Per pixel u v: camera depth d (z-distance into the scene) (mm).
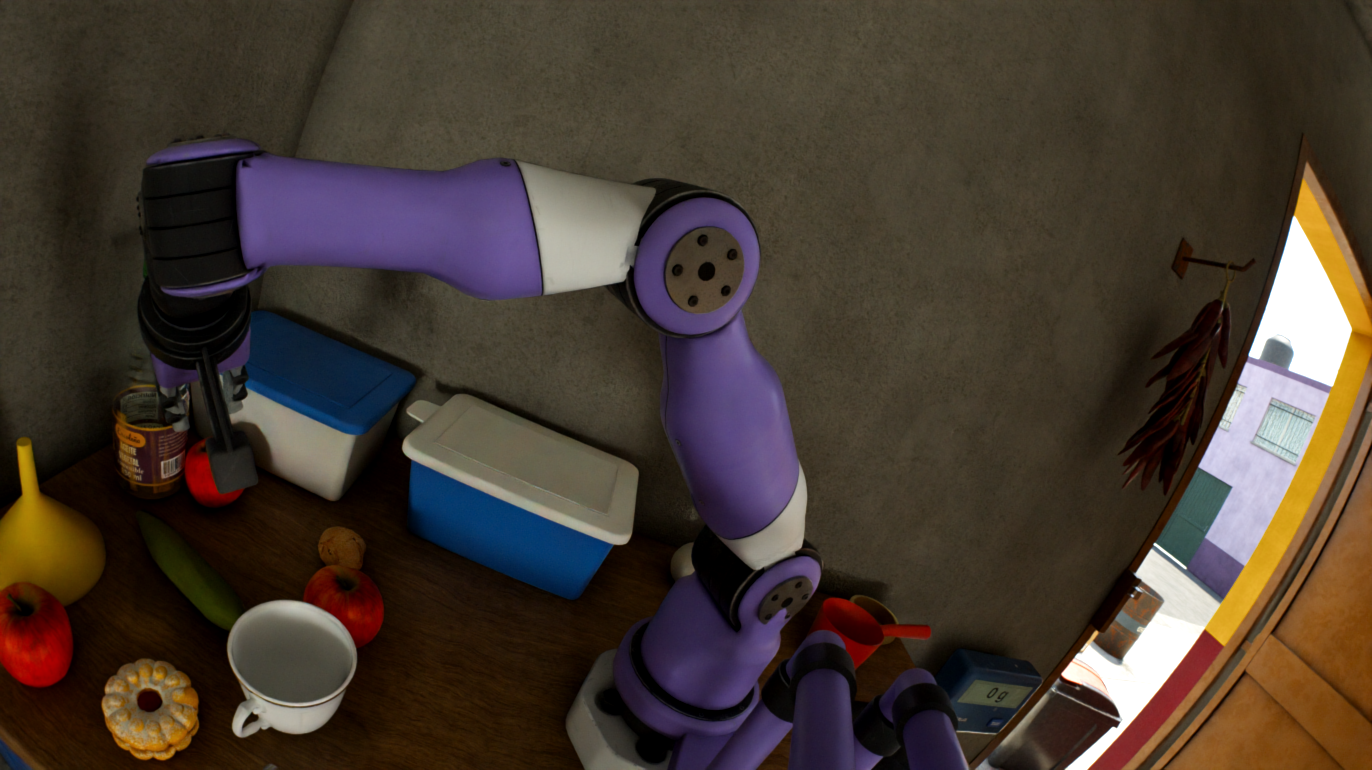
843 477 746
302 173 155
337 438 477
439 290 639
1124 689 2641
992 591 836
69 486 297
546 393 685
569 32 561
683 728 343
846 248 655
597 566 539
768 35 575
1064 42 580
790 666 192
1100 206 652
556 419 696
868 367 701
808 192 633
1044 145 624
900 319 685
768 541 311
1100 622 866
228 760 225
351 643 305
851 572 795
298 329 577
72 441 326
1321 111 598
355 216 164
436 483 505
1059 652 913
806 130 611
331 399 482
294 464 486
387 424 603
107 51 229
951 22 573
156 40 275
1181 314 711
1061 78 596
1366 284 726
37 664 152
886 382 709
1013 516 792
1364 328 860
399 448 665
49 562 215
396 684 360
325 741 282
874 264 662
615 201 206
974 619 852
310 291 625
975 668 760
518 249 188
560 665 465
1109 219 658
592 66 575
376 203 167
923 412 725
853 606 681
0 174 174
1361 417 853
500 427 604
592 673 416
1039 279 680
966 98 604
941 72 594
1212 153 630
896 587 812
